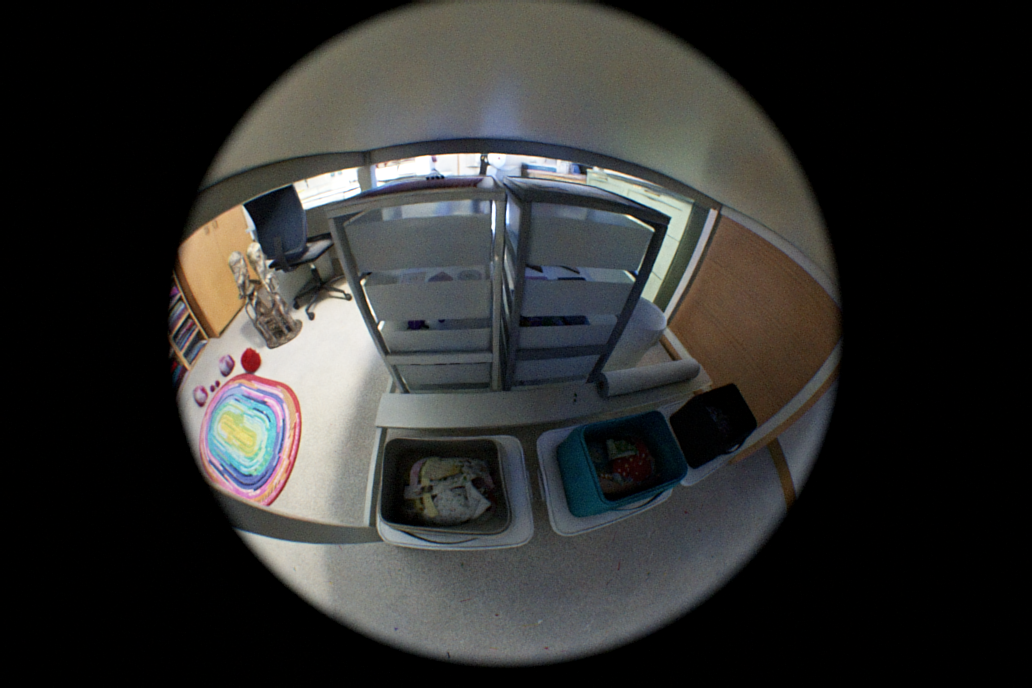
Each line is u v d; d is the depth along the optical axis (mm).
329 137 166
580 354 620
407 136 322
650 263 428
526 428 798
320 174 279
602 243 407
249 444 494
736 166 110
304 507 424
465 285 444
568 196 325
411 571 374
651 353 1122
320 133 134
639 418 548
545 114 183
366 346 1052
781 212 132
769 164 56
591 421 821
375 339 495
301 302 1324
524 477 497
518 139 450
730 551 266
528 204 331
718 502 467
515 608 309
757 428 446
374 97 94
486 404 657
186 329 533
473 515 356
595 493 352
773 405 424
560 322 692
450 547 348
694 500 510
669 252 986
